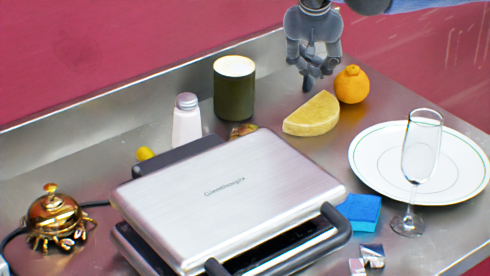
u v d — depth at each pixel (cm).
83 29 151.2
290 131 165.6
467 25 229.1
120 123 163.7
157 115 168.9
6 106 148.5
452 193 151.1
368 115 172.3
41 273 134.2
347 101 173.7
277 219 127.1
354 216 142.8
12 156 151.1
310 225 136.9
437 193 151.6
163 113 169.6
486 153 162.8
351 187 153.4
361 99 173.9
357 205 145.1
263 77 183.1
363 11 150.9
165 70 165.1
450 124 170.4
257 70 181.2
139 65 163.2
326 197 131.7
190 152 141.4
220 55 172.2
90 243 140.0
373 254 137.7
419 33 216.8
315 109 168.2
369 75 184.9
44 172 154.8
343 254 139.3
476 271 150.5
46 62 149.5
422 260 138.6
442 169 157.3
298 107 174.1
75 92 156.5
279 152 140.2
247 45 175.8
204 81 172.8
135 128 166.7
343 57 190.8
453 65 233.9
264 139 143.0
